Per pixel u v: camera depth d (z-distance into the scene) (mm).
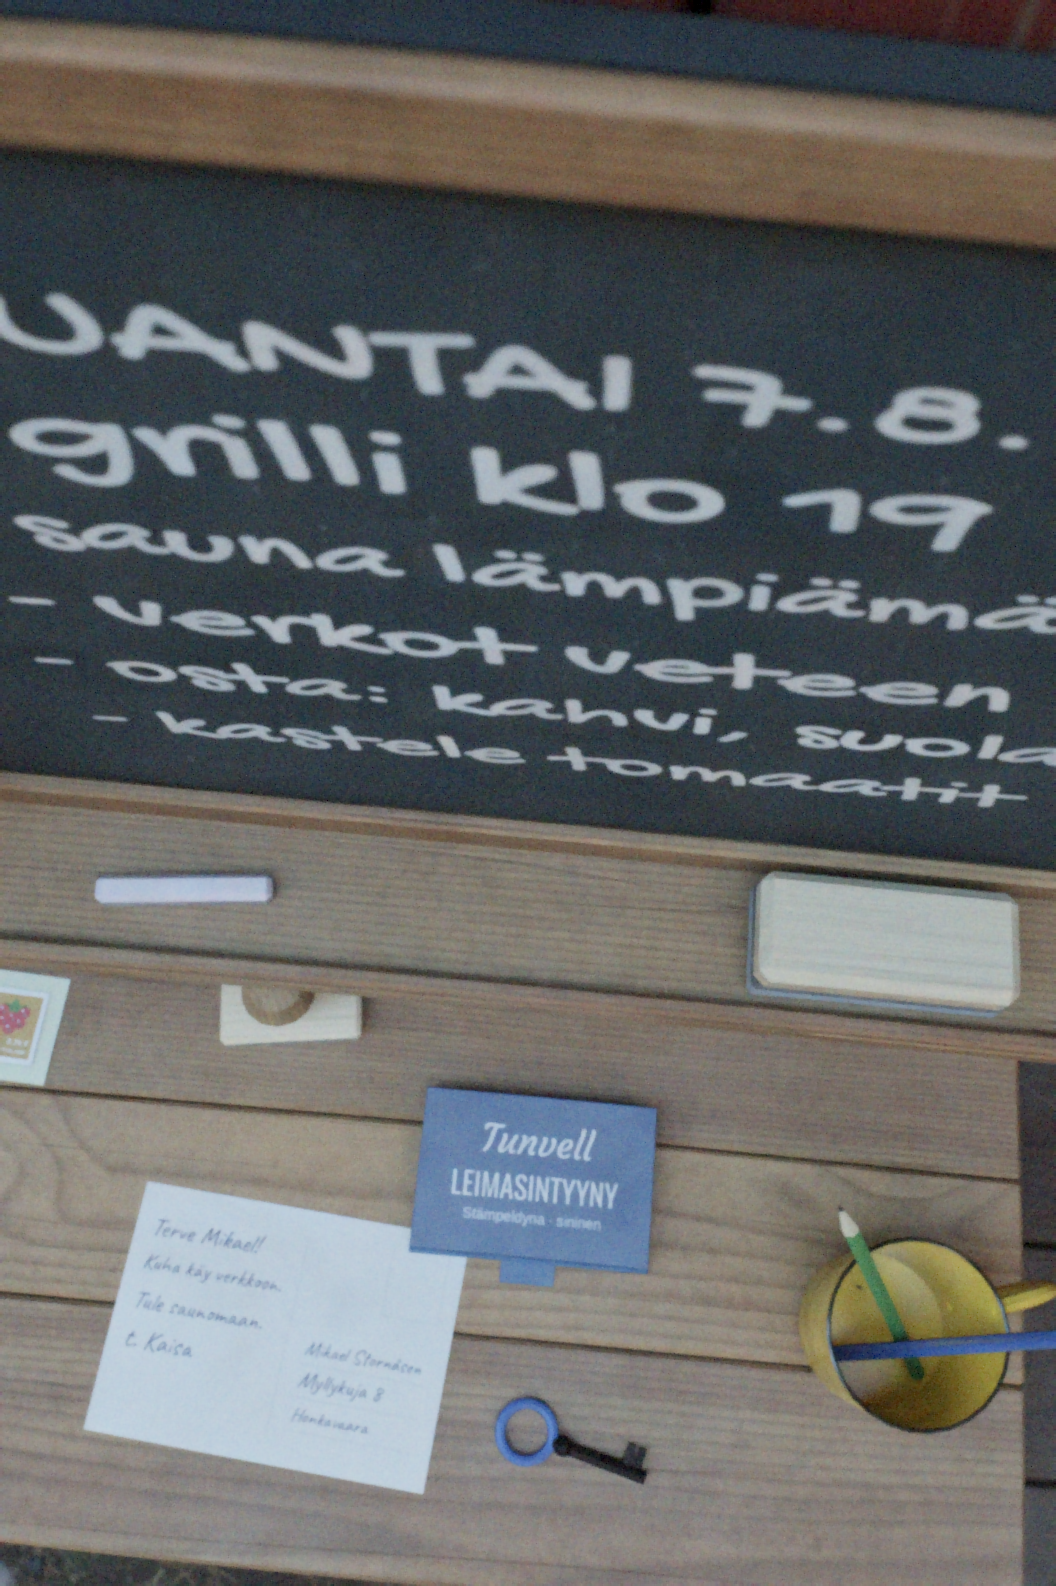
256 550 336
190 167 221
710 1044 683
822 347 248
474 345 256
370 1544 610
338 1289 642
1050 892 523
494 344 255
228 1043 660
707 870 534
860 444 275
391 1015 682
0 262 246
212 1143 660
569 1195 644
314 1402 627
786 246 226
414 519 317
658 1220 657
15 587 370
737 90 194
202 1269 642
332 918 523
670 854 521
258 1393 627
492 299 244
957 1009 511
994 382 254
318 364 264
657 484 293
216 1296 639
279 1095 668
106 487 317
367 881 528
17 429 296
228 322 257
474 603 354
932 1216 662
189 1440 620
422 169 207
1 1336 631
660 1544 615
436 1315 640
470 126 199
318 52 194
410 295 245
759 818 494
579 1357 637
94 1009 678
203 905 522
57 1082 667
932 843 504
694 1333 642
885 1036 510
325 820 518
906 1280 648
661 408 269
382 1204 654
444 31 196
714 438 277
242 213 229
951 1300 627
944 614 338
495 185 209
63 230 237
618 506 304
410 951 520
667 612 349
